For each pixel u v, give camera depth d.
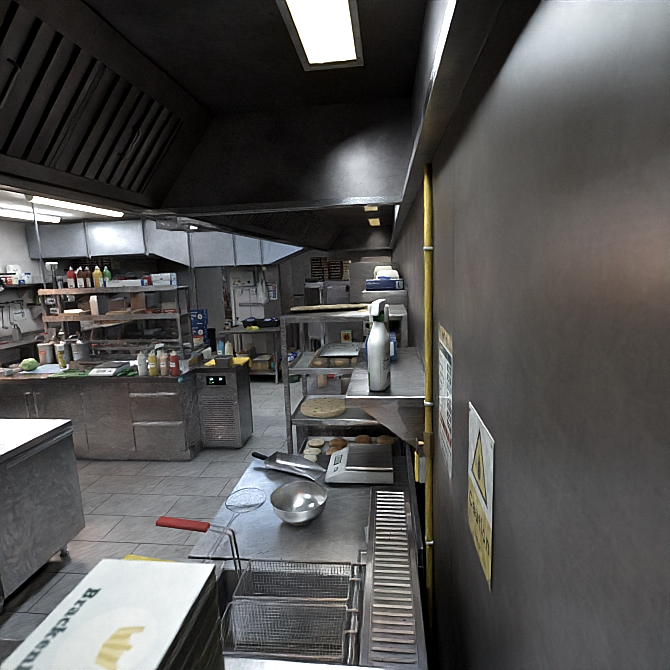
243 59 1.379
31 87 1.107
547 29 0.321
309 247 5.892
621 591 0.233
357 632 0.980
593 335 0.259
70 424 2.658
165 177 1.836
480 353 0.573
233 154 1.875
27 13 0.963
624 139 0.222
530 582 0.385
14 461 2.224
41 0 0.967
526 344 0.384
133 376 3.886
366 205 1.847
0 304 6.156
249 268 7.093
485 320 0.541
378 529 1.015
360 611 1.105
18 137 1.135
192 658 0.276
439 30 0.876
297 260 7.829
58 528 2.553
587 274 0.265
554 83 0.310
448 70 0.573
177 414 3.878
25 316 6.576
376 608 0.782
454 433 0.813
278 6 1.077
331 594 1.250
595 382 0.258
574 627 0.294
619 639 0.236
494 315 0.495
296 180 1.861
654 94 0.196
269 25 1.192
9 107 1.063
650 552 0.206
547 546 0.342
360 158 1.815
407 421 1.281
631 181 0.216
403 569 0.879
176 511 3.208
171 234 6.351
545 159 0.330
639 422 0.213
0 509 2.176
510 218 0.425
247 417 4.439
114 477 3.782
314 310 2.139
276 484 1.770
